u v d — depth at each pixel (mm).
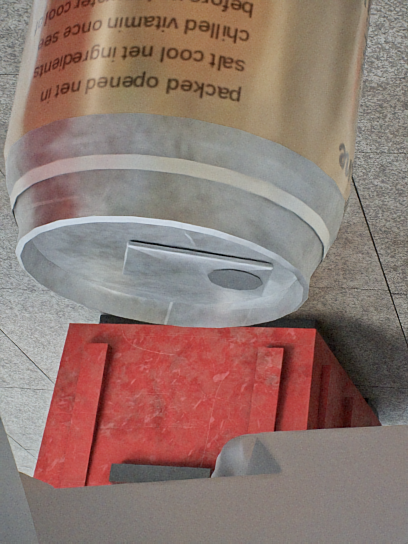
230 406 3076
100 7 231
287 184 227
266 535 73
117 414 3141
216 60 225
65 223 226
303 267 234
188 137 222
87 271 251
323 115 232
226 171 223
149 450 3087
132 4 229
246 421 3053
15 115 239
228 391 3091
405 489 79
